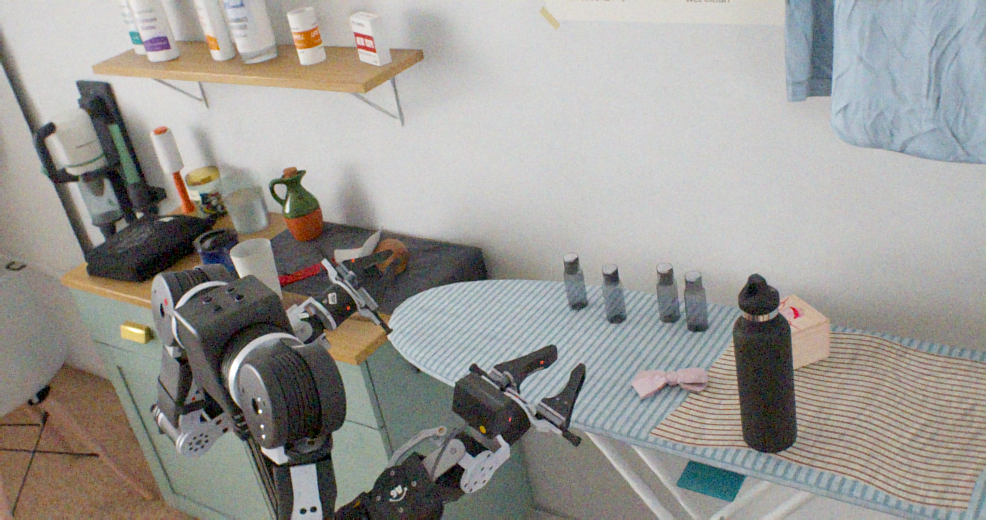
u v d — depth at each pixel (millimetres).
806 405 1419
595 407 1500
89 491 2987
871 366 1469
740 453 1358
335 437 2053
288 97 2265
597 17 1715
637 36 1692
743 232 1768
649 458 1738
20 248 3343
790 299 1538
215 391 1217
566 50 1786
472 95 1959
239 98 2364
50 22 2645
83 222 3086
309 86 1928
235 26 2046
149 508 2869
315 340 1536
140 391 2474
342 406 1118
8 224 3303
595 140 1848
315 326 1537
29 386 2614
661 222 1857
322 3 2062
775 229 1728
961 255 1564
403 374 1982
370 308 1587
